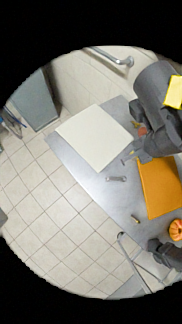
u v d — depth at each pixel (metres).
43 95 0.836
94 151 0.407
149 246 0.363
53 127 1.246
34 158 1.120
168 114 0.098
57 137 0.387
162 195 0.427
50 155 1.172
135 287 0.881
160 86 0.087
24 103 0.744
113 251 1.109
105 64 0.430
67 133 0.396
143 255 0.682
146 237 0.386
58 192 1.114
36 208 1.019
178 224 0.395
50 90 1.190
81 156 0.394
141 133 0.416
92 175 0.389
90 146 0.407
